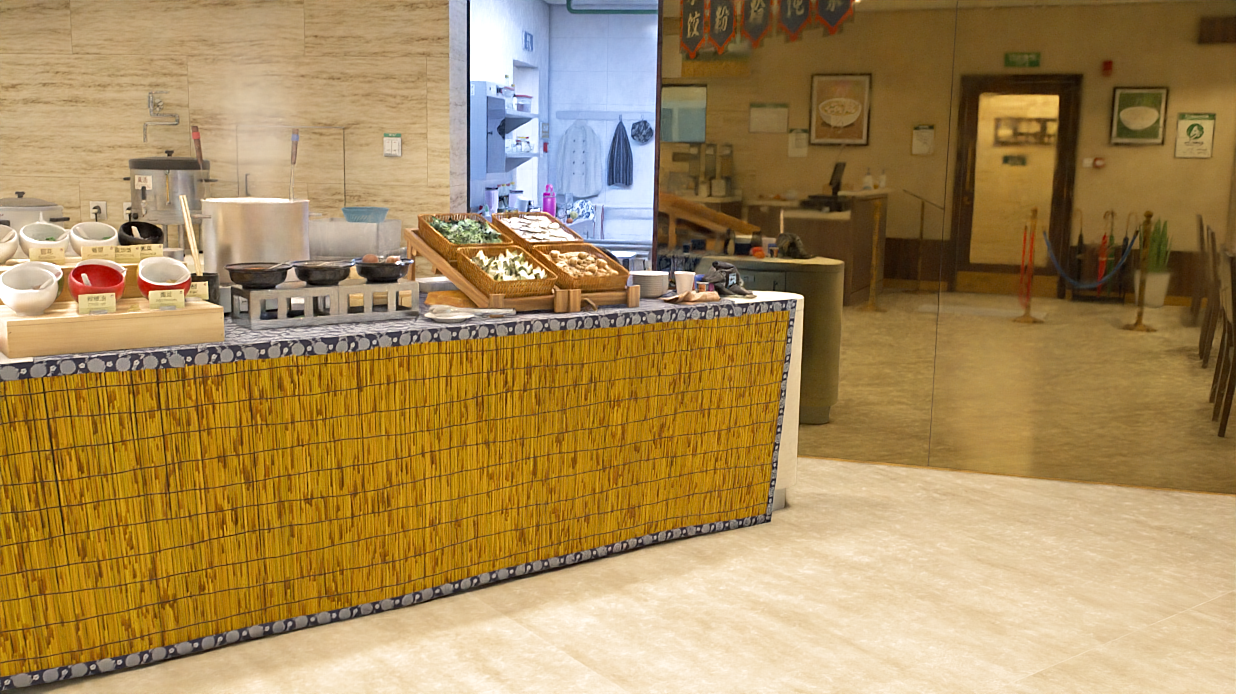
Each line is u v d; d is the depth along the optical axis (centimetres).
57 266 321.9
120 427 305.4
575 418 391.4
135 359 305.7
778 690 308.2
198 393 316.6
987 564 406.5
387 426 350.3
